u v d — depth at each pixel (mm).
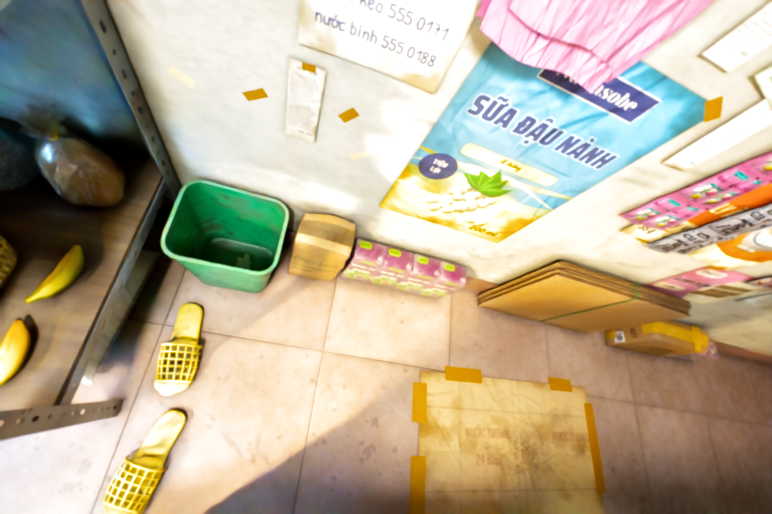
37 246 609
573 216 756
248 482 839
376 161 664
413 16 406
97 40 483
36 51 521
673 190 638
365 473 937
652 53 414
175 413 821
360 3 399
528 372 1239
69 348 575
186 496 789
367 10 406
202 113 601
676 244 775
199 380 877
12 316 564
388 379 1050
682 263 896
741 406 1590
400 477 965
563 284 964
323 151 655
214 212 889
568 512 1102
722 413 1527
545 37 372
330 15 415
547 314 1236
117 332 801
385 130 585
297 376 962
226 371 905
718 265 874
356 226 925
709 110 470
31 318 571
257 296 999
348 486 912
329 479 902
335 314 1062
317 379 978
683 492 1298
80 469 743
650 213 694
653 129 515
